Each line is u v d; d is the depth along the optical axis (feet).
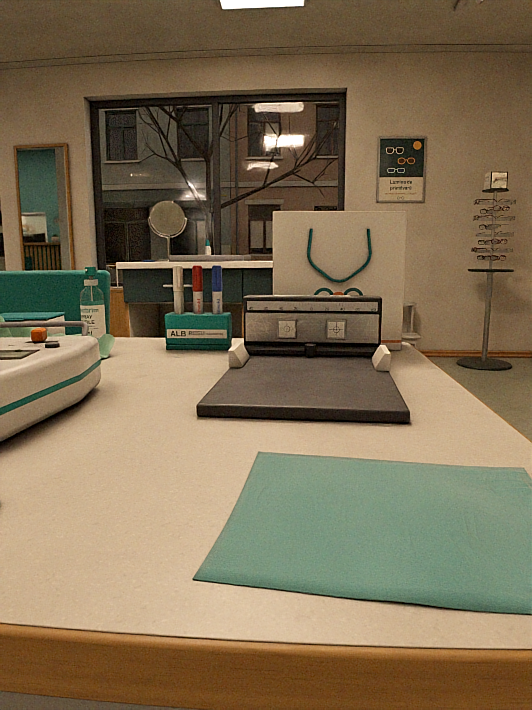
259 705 0.585
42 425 1.353
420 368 2.038
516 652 0.558
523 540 0.772
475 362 13.517
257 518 0.860
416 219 14.202
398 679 0.565
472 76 13.394
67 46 13.180
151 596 0.661
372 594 0.657
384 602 0.647
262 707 0.585
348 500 0.913
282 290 2.395
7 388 1.179
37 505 0.908
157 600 0.653
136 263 7.761
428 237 14.267
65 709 0.677
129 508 0.901
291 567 0.721
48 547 0.774
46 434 1.283
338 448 1.186
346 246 2.351
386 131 13.829
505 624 0.600
